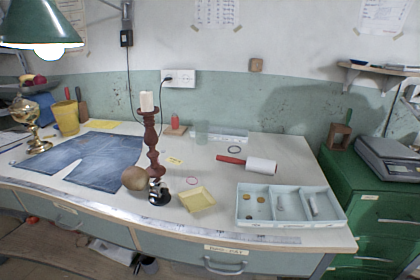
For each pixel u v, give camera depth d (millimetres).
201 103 1019
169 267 919
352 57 797
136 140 886
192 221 483
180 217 493
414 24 694
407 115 845
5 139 835
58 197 504
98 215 484
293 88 912
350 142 964
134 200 538
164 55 947
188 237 444
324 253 444
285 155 807
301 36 809
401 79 708
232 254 490
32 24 410
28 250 900
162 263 938
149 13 869
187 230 453
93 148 799
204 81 971
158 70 984
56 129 975
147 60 970
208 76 958
